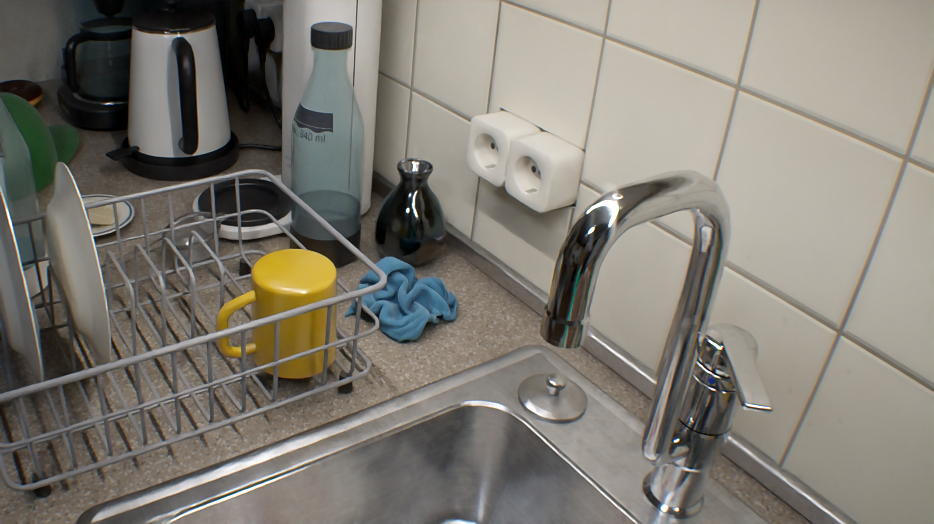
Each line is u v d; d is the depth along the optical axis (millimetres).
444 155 977
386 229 920
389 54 1032
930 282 494
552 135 803
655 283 727
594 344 803
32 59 1484
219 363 775
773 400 633
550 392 737
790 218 587
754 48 582
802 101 556
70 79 1226
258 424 702
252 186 1065
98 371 567
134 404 715
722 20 601
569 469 673
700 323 490
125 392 729
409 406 729
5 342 659
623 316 772
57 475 600
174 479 633
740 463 664
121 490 622
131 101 1119
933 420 506
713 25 609
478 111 901
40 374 635
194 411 712
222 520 630
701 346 506
